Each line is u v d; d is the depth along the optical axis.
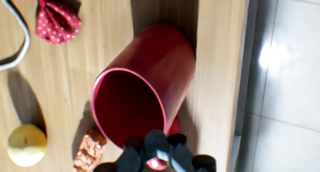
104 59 0.415
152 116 0.361
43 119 0.494
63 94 0.462
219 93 0.375
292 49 1.256
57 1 0.409
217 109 0.383
